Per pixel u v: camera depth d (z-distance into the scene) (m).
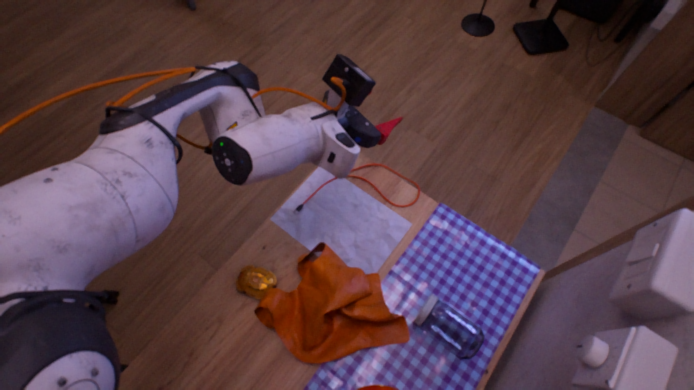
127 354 1.466
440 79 2.118
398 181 0.948
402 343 0.767
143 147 0.371
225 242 1.678
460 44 2.248
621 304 0.452
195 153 1.909
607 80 2.057
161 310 1.543
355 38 2.289
